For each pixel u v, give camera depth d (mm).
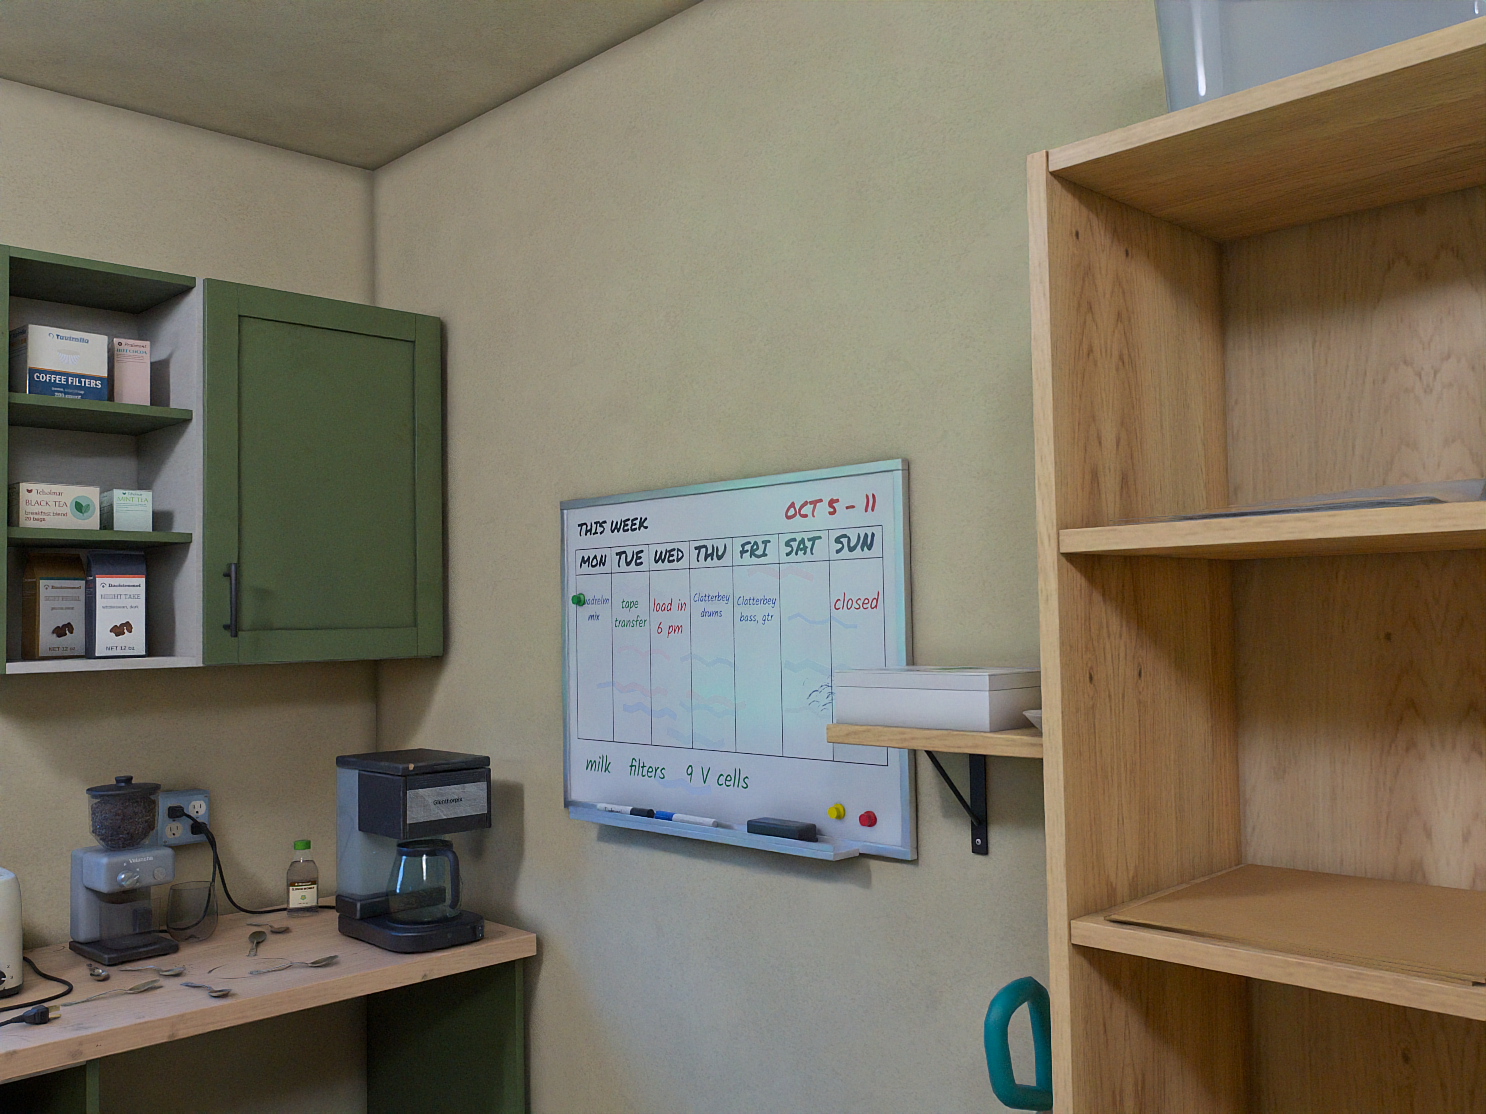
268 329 2486
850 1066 1931
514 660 2567
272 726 2781
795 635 2011
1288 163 1246
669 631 2221
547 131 2521
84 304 2522
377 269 2985
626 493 2303
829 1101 1959
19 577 2437
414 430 2697
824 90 2005
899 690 1642
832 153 1991
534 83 2534
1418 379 1361
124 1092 2540
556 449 2481
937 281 1843
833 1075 1954
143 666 2309
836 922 1956
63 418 2365
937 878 1824
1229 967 1116
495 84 2535
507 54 2402
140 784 2395
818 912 1982
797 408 2033
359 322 2613
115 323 2579
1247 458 1490
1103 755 1284
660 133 2281
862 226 1945
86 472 2528
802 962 2004
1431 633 1347
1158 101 1606
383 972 2239
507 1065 2493
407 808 2321
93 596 2307
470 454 2694
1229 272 1509
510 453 2591
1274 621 1464
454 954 2338
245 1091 2706
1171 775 1379
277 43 2340
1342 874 1406
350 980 2196
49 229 2514
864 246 1941
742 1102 2091
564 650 2423
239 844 2720
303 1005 2136
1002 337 1763
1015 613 1740
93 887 2311
